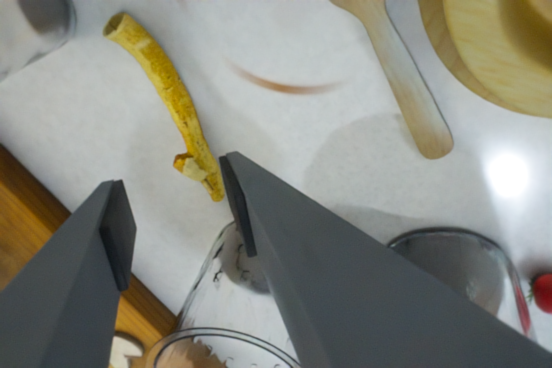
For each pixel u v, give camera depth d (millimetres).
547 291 264
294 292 58
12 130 297
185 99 254
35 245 316
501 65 190
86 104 277
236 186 102
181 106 254
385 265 59
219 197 286
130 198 309
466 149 249
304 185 279
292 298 61
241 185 99
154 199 305
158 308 349
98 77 267
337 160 267
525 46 189
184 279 339
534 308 295
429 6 205
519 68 189
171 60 253
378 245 64
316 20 229
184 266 332
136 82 264
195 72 254
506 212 264
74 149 296
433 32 210
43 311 64
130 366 368
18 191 299
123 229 108
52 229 307
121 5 243
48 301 66
